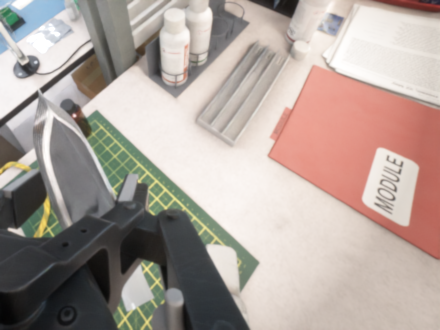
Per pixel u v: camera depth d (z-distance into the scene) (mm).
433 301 335
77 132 192
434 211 379
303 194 422
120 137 583
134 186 129
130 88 666
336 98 514
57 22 904
